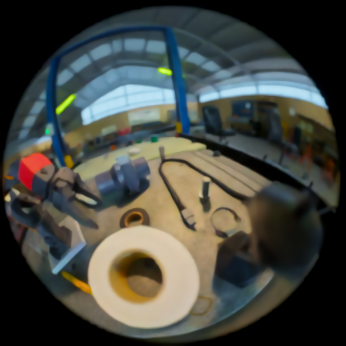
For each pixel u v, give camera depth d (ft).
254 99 9.353
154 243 0.368
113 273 0.248
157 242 0.372
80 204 0.858
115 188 0.858
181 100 5.666
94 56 3.300
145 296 0.221
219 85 13.889
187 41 4.034
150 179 1.167
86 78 6.473
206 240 0.488
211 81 13.199
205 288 0.242
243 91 10.867
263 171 1.149
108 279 0.197
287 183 0.743
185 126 6.718
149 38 3.504
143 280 0.307
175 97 5.924
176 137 3.374
